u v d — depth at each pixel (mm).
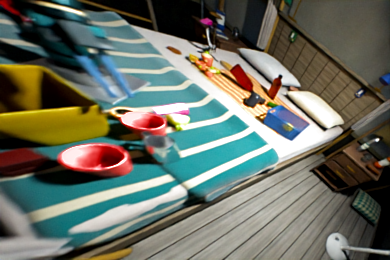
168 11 1684
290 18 1229
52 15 220
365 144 1289
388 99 1192
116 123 497
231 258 855
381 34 1063
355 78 1225
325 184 1671
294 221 1198
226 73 1046
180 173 501
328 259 1145
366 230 1548
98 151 383
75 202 351
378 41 1093
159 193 443
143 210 419
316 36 1294
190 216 880
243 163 650
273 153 775
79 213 343
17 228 298
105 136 461
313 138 1102
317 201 1454
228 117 747
